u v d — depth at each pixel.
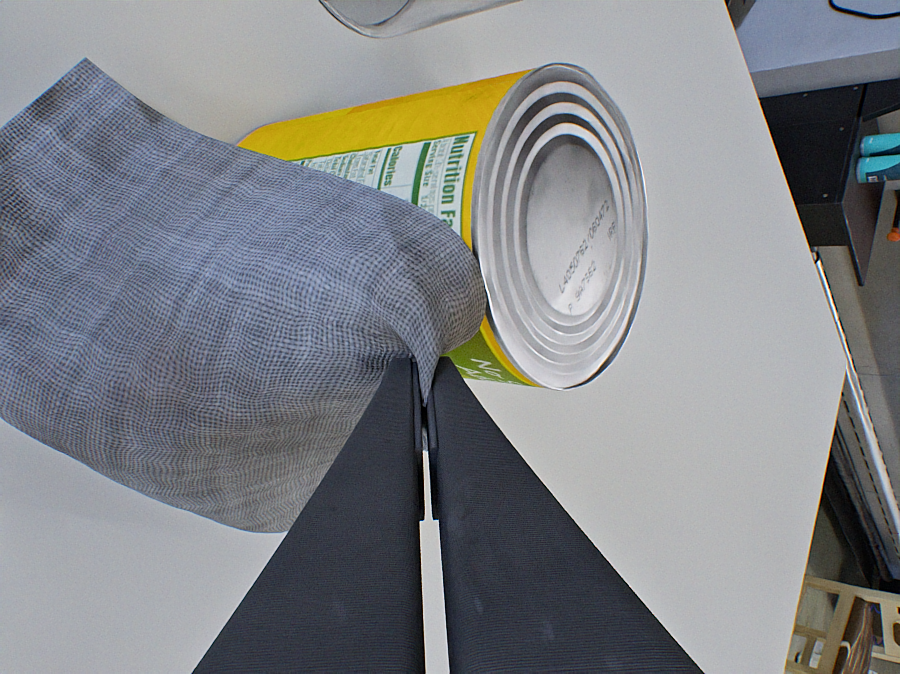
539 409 0.353
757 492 0.605
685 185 0.468
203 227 0.165
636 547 0.440
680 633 0.498
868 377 3.217
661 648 0.080
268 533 0.227
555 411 0.364
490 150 0.151
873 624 5.396
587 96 0.179
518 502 0.102
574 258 0.178
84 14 0.186
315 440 0.176
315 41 0.242
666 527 0.472
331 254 0.144
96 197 0.177
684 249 0.471
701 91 0.480
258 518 0.211
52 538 0.187
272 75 0.230
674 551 0.483
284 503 0.212
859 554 4.436
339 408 0.160
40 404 0.160
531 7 0.332
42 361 0.160
